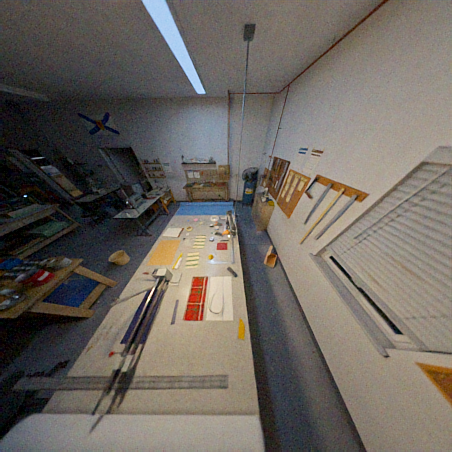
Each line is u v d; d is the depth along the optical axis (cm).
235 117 268.6
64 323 153.8
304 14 83.2
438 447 55.8
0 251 223.5
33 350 134.0
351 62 93.5
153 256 142.7
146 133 290.6
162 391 66.0
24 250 233.0
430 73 57.4
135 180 444.0
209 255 137.7
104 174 366.9
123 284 194.9
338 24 90.7
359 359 89.5
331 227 113.2
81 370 72.3
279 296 177.7
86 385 67.6
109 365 73.8
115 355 77.2
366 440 85.0
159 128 283.4
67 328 149.6
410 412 64.5
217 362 74.4
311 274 140.3
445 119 53.6
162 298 103.6
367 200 84.0
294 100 171.7
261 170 333.9
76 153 323.2
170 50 115.9
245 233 297.1
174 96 239.2
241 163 342.8
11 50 112.4
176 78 169.1
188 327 88.5
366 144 84.3
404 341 71.8
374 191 80.0
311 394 109.1
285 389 111.5
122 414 60.5
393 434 71.1
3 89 177.9
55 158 332.5
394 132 70.1
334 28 94.0
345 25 91.5
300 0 74.7
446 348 55.4
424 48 59.0
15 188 362.1
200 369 72.2
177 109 258.9
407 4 64.3
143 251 252.3
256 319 155.4
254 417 56.3
